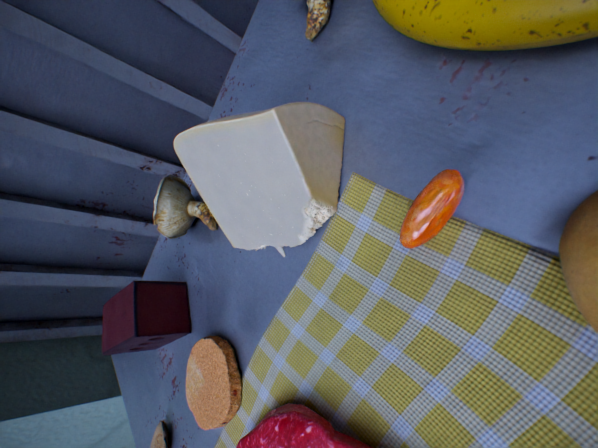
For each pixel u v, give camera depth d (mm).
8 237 424
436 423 147
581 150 128
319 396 193
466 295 147
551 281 127
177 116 476
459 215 156
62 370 492
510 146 146
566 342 121
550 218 132
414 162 176
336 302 195
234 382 234
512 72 150
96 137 420
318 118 192
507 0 126
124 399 371
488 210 148
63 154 414
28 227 432
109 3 368
